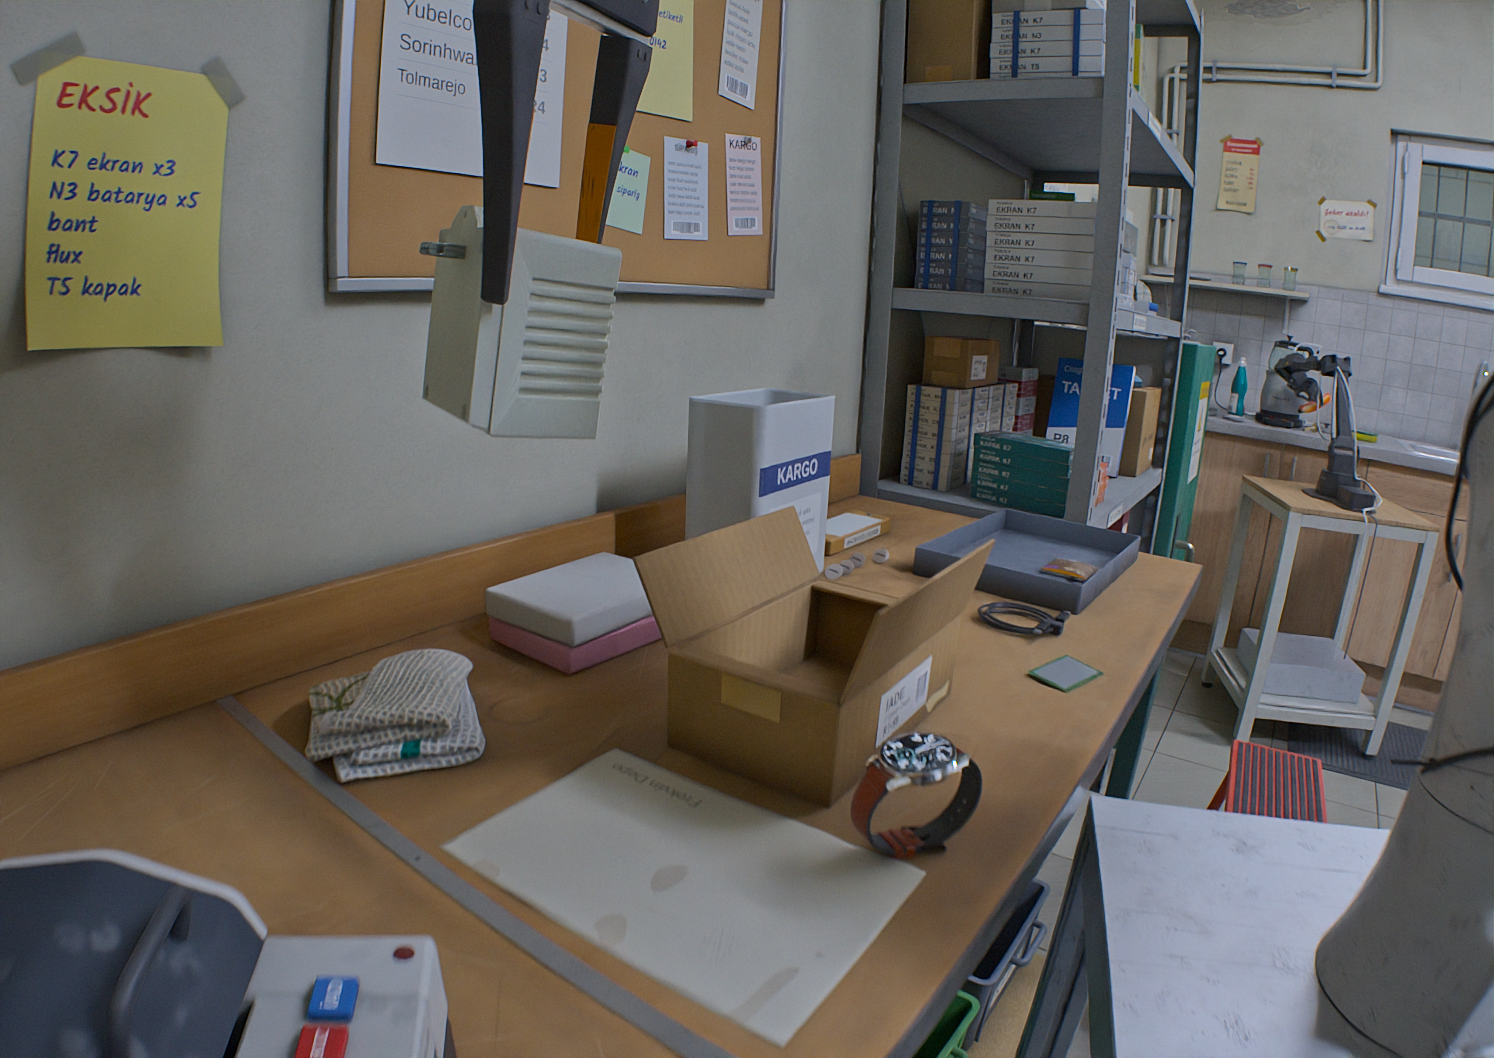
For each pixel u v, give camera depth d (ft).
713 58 3.098
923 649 2.043
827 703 1.709
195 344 1.851
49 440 1.630
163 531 1.912
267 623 2.118
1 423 1.529
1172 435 6.109
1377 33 7.980
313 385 2.182
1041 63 3.842
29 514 1.621
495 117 0.980
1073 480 4.068
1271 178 9.305
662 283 3.159
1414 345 8.690
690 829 1.673
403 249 2.265
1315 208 9.069
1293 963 1.437
